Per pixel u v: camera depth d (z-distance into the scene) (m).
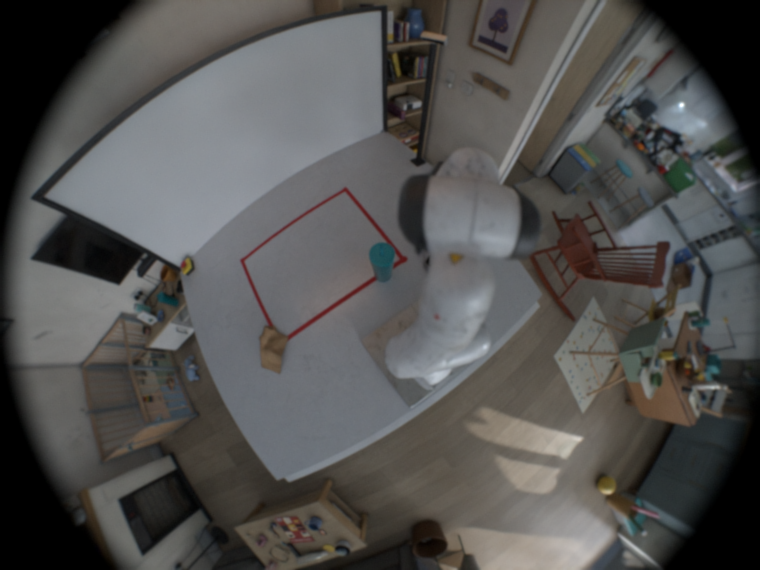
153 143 0.406
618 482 1.241
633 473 1.244
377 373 0.862
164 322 1.280
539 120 1.571
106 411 1.034
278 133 0.799
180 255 0.910
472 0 0.493
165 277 1.238
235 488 1.356
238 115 0.580
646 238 2.099
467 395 1.656
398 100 1.359
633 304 1.676
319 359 0.873
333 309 0.921
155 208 0.595
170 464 1.266
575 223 1.542
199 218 0.855
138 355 1.575
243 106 0.559
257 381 0.843
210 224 0.945
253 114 0.624
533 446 1.499
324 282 0.948
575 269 1.477
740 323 1.087
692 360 0.828
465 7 0.541
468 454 1.522
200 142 0.554
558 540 1.122
